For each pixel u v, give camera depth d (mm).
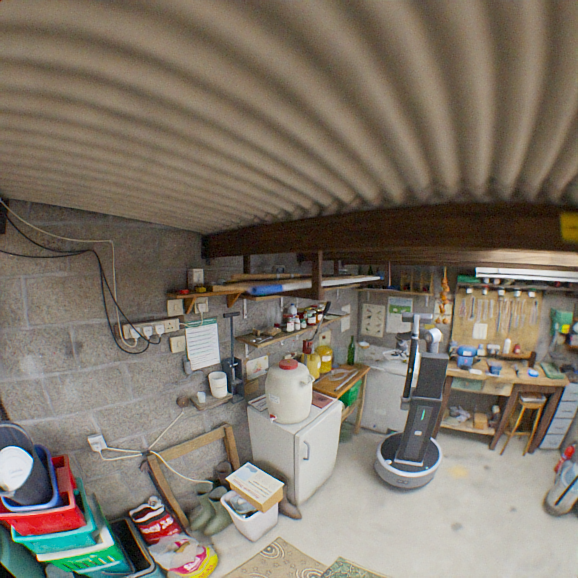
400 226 573
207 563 558
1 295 402
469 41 99
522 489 732
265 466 1375
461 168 377
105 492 626
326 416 1346
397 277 2536
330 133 354
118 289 874
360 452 1817
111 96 197
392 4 91
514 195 391
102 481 639
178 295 969
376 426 2089
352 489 1357
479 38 91
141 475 840
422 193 491
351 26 138
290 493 1226
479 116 202
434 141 300
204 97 253
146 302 989
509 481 893
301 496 1193
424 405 1298
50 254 600
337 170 456
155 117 270
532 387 1199
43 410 503
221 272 1341
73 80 134
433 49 140
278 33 153
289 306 1839
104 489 629
